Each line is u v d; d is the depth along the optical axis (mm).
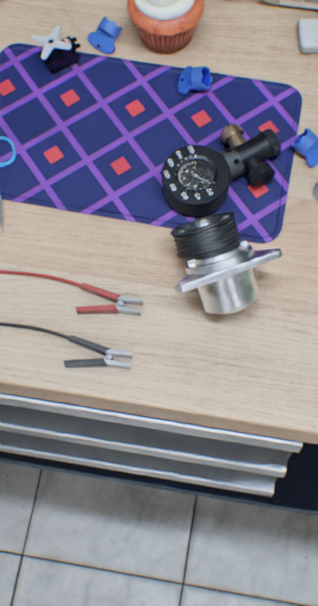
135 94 828
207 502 1562
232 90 828
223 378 718
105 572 1518
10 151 806
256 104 822
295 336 731
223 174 759
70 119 819
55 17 868
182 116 818
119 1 875
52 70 834
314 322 736
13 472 1589
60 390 717
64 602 1500
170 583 1509
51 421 881
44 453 994
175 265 759
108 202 783
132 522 1551
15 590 1510
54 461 1395
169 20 801
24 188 790
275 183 788
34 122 818
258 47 850
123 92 830
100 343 732
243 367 722
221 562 1521
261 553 1526
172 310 743
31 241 771
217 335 733
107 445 878
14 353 730
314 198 782
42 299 749
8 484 1581
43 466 1395
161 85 832
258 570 1515
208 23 862
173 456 873
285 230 771
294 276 753
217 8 870
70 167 798
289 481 1377
